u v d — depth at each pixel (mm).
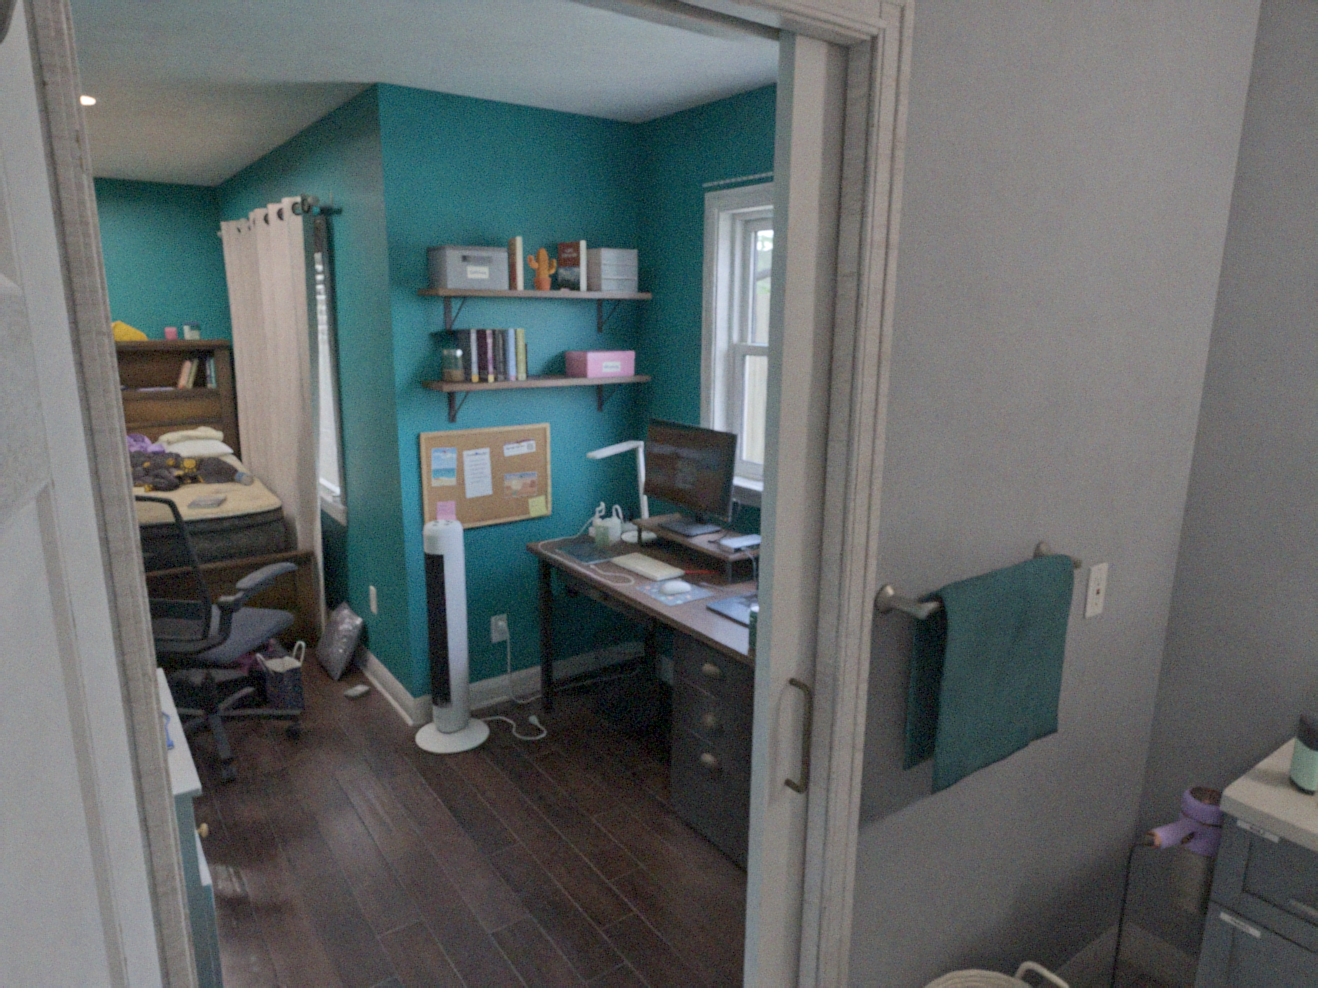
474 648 3565
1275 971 1466
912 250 1269
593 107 3284
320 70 2800
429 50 2567
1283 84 1744
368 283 3277
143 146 4207
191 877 1928
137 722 758
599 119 3452
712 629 2530
